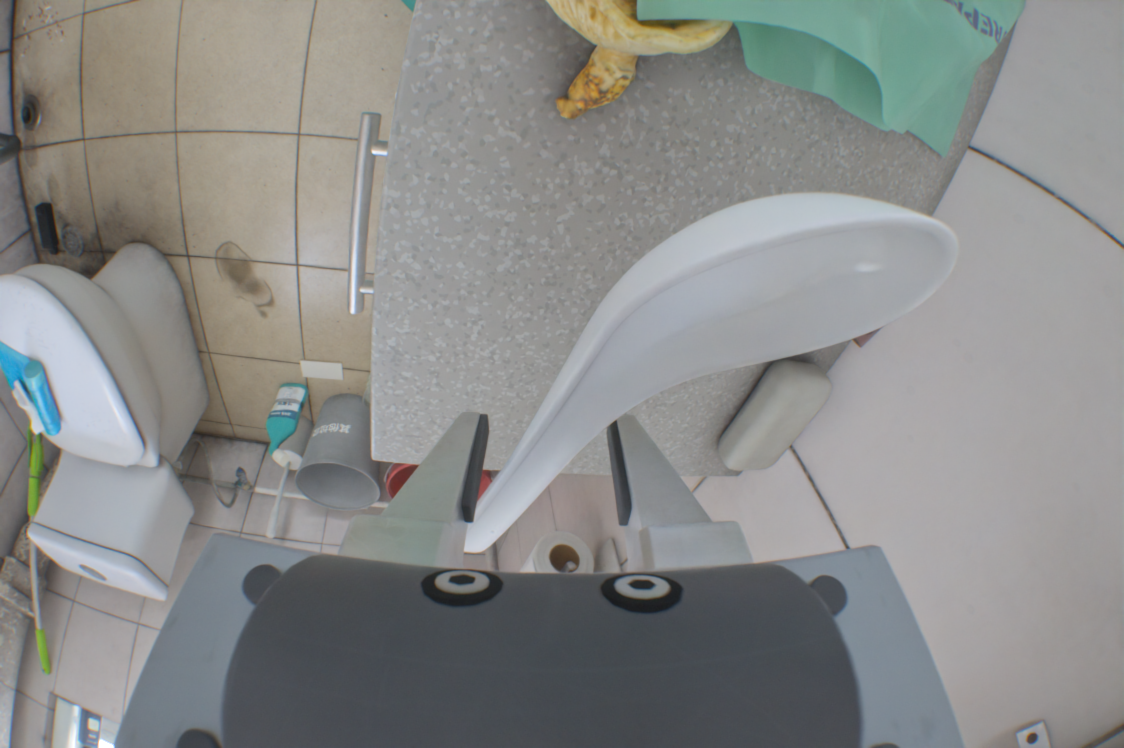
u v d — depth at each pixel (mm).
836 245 60
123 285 599
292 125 629
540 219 164
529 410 240
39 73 298
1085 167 74
